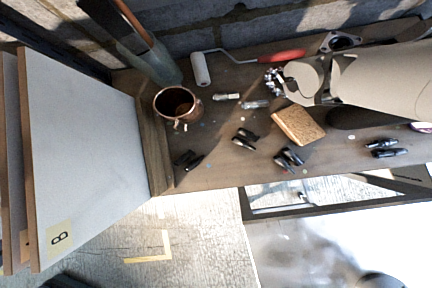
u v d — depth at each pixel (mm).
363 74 110
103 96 229
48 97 155
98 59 343
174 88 274
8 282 1252
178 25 281
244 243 1135
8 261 122
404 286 262
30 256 121
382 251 281
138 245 1199
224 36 327
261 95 346
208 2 245
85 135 185
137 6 209
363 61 114
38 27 246
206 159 339
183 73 369
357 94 119
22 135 135
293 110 307
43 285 1089
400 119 190
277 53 328
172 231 1190
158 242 1189
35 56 153
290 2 267
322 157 319
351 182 1122
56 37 270
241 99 349
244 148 335
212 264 1136
